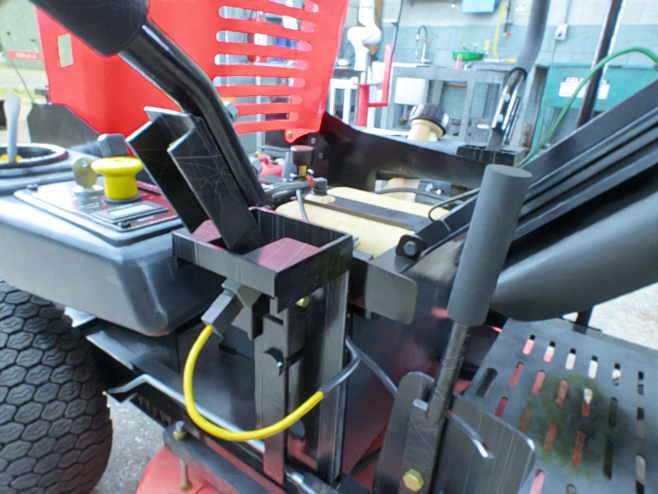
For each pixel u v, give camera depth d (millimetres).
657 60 424
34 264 380
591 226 323
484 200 264
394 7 4312
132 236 326
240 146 279
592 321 1478
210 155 250
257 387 476
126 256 321
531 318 380
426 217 737
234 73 656
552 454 515
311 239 370
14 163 442
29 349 591
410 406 373
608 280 326
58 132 610
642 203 298
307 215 734
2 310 602
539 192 400
